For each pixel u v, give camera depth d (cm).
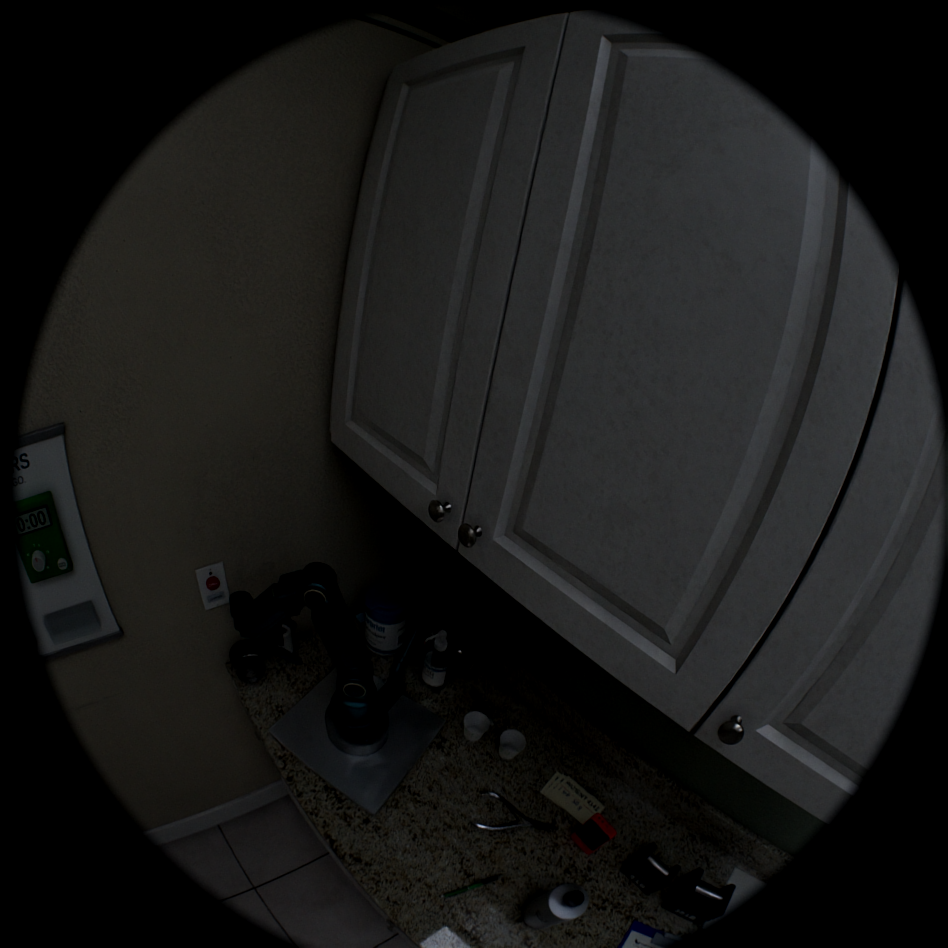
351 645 68.9
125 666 66.7
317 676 96.4
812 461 26.9
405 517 118.7
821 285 23.1
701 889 49.7
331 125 54.1
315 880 103.7
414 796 75.0
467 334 51.6
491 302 47.8
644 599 41.4
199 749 92.4
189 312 55.0
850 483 24.5
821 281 23.0
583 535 45.6
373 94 54.9
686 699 39.0
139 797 76.4
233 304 60.6
